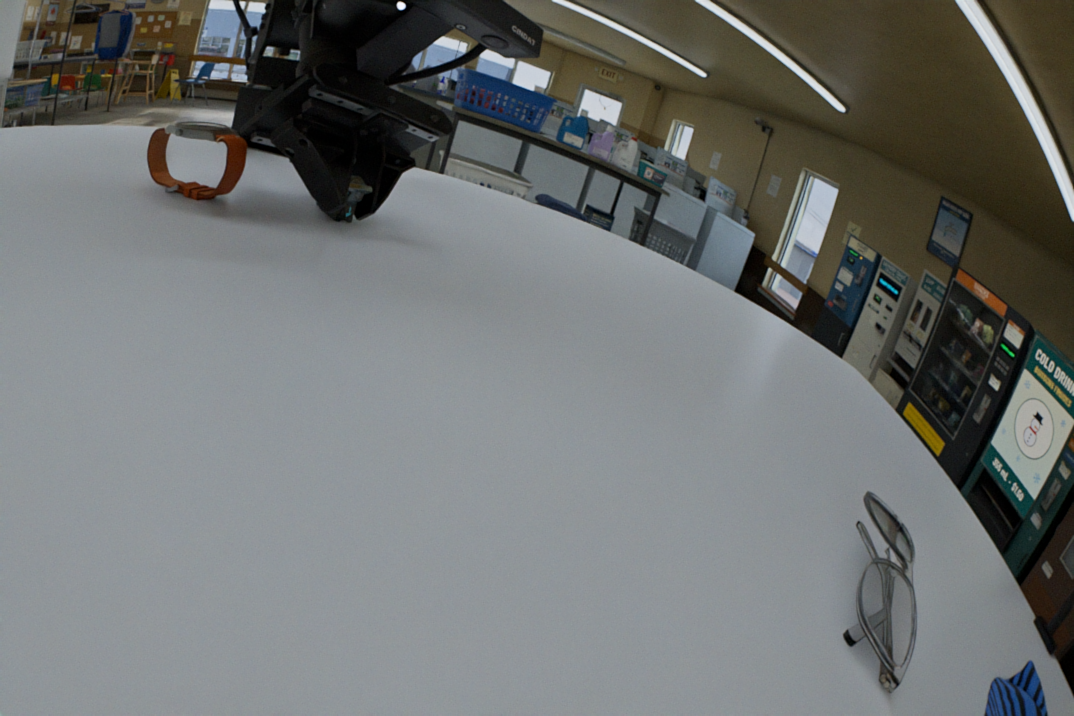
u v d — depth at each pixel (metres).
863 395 0.572
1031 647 0.215
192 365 0.192
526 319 0.297
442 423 0.198
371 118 0.318
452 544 0.154
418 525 0.157
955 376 2.228
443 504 0.166
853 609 0.176
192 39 8.073
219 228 0.307
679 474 0.214
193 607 0.122
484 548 0.156
